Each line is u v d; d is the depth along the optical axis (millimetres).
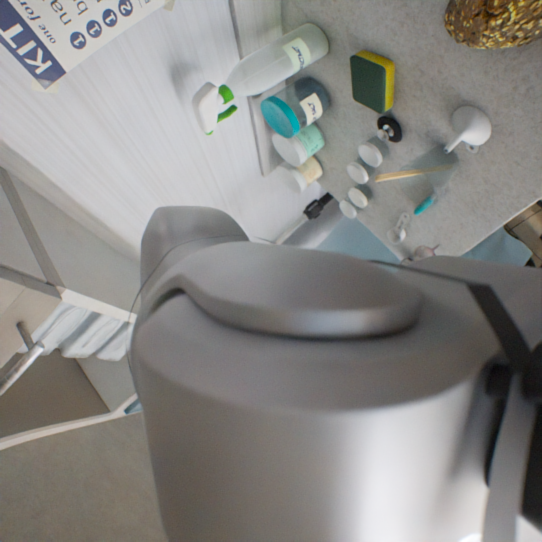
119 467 1571
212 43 487
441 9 312
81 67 368
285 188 1204
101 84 410
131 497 1439
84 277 417
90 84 397
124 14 351
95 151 504
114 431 1829
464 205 523
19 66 320
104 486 1345
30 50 315
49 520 1005
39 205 435
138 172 626
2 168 383
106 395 859
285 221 1478
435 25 327
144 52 417
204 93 446
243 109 699
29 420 536
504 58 300
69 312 512
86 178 534
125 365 876
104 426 1778
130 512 1340
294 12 478
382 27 381
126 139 536
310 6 443
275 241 1137
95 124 460
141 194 684
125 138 533
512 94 316
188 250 99
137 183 649
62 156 457
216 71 551
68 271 376
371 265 51
